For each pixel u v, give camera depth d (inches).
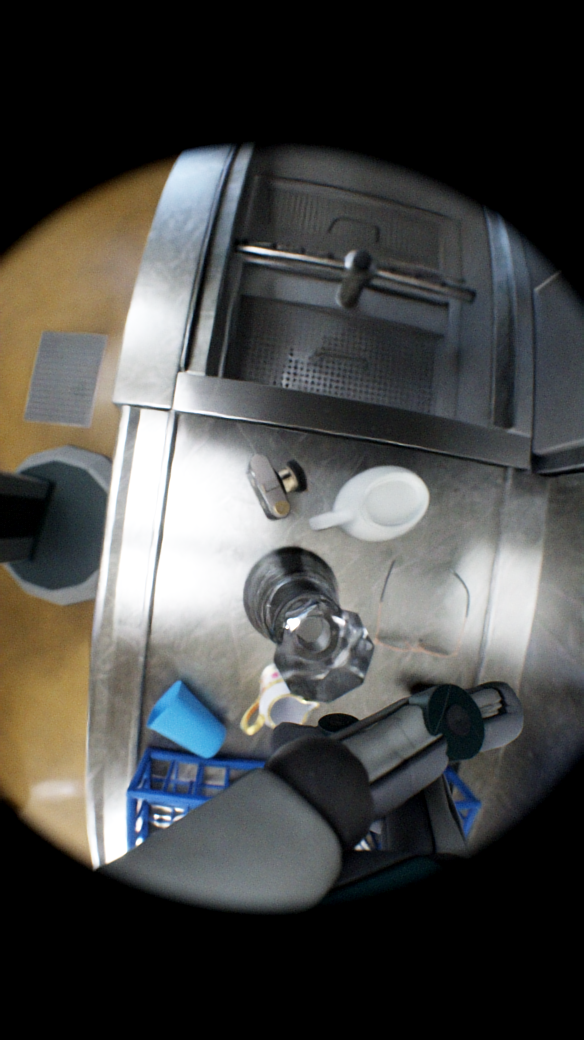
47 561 42.06
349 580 19.76
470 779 20.50
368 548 19.82
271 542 19.42
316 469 19.57
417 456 19.98
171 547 19.04
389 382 26.56
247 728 15.61
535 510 20.59
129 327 18.82
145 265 18.83
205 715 17.92
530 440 20.61
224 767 18.74
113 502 18.53
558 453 19.28
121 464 18.56
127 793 15.17
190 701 17.78
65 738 52.03
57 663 51.91
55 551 42.13
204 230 19.06
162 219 18.85
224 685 19.31
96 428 52.08
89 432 52.01
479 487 20.28
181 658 19.13
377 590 19.88
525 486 20.52
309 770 2.17
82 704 52.23
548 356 19.34
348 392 26.33
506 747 20.39
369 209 26.36
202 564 19.17
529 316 20.61
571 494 18.74
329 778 2.13
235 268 25.23
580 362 16.68
